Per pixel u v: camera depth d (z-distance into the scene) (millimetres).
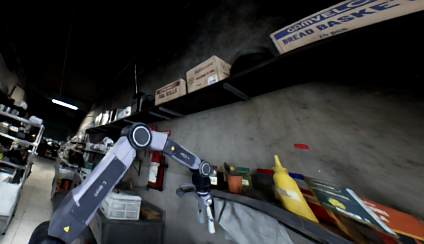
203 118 1202
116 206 1030
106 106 4321
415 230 375
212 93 947
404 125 448
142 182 1587
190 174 1089
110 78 4270
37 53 3884
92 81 4706
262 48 730
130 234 957
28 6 2465
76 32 2865
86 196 296
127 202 1070
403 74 474
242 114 898
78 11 2396
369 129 474
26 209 2109
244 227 537
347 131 497
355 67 496
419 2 383
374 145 462
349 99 514
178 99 1141
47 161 8058
